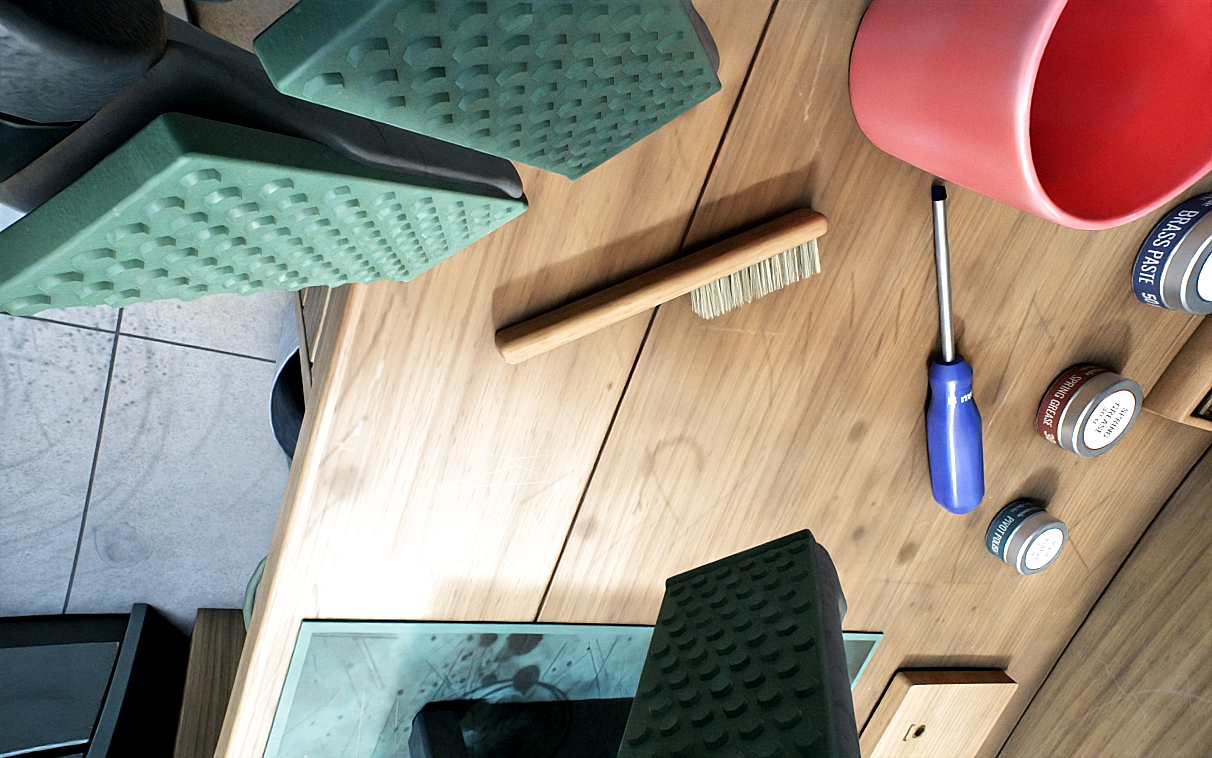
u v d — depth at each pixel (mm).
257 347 1116
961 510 406
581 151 96
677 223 292
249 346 1110
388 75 53
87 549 1143
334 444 273
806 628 89
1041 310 403
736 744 75
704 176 288
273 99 62
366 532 294
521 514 321
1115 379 416
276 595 291
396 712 337
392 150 77
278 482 1217
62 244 55
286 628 298
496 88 65
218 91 60
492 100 67
